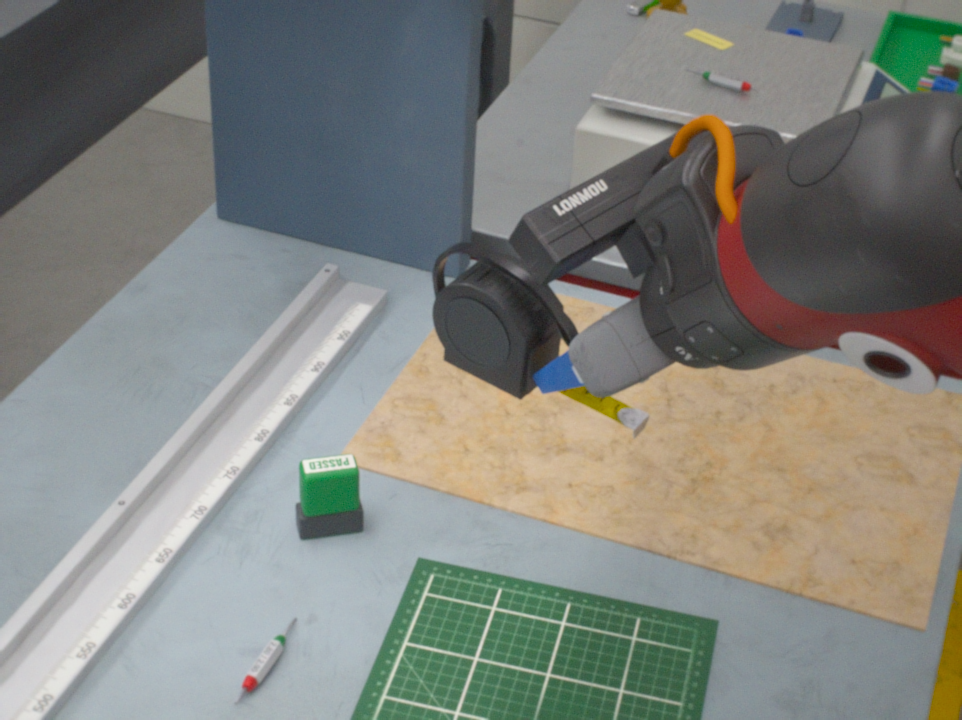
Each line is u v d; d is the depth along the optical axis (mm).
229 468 1202
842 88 1568
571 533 1179
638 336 767
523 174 1620
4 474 1203
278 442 1250
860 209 597
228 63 1416
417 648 1074
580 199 761
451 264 1447
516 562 1151
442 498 1205
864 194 596
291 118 1423
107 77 1735
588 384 773
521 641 1083
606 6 1980
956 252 590
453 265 1446
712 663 1079
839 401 1325
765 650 1091
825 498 1222
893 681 1074
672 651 1083
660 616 1110
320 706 1031
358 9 1337
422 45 1333
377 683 1046
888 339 641
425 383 1317
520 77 1804
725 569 1151
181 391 1297
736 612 1120
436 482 1215
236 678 1047
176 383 1306
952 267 592
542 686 1051
